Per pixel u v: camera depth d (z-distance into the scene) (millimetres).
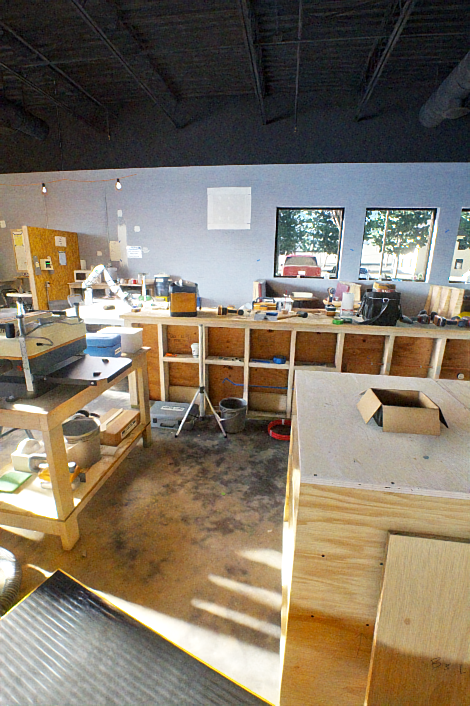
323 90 5970
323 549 793
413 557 730
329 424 986
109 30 4405
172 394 3249
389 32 3696
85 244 7505
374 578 794
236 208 6786
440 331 2571
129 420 2377
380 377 1401
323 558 801
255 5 3822
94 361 1806
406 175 6144
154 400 3345
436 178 6079
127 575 1516
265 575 1532
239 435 2779
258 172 6532
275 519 1874
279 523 1845
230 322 2822
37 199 7386
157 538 1728
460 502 703
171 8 3978
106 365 1742
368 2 3654
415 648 755
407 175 6141
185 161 6685
